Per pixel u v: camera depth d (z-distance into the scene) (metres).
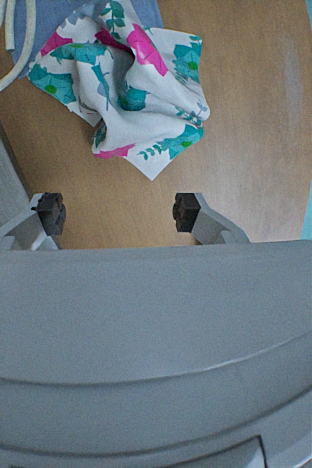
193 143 0.215
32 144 0.210
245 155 0.234
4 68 0.148
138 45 0.103
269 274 0.055
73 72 0.142
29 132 0.200
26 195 0.213
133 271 0.051
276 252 0.063
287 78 0.172
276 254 0.062
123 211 0.273
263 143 0.224
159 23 0.141
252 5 0.119
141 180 0.249
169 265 0.054
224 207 0.277
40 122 0.196
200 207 0.092
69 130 0.206
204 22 0.140
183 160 0.237
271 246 0.066
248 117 0.206
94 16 0.094
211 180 0.253
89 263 0.051
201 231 0.096
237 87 0.185
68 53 0.107
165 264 0.054
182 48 0.159
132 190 0.256
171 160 0.236
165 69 0.122
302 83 0.173
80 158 0.227
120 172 0.242
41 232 0.084
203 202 0.095
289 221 0.297
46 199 0.083
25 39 0.127
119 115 0.143
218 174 0.249
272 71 0.169
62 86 0.157
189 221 0.097
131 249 0.058
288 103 0.191
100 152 0.185
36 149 0.214
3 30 0.117
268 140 0.222
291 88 0.179
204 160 0.238
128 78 0.130
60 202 0.089
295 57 0.153
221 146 0.228
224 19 0.136
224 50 0.159
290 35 0.136
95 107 0.134
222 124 0.212
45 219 0.081
